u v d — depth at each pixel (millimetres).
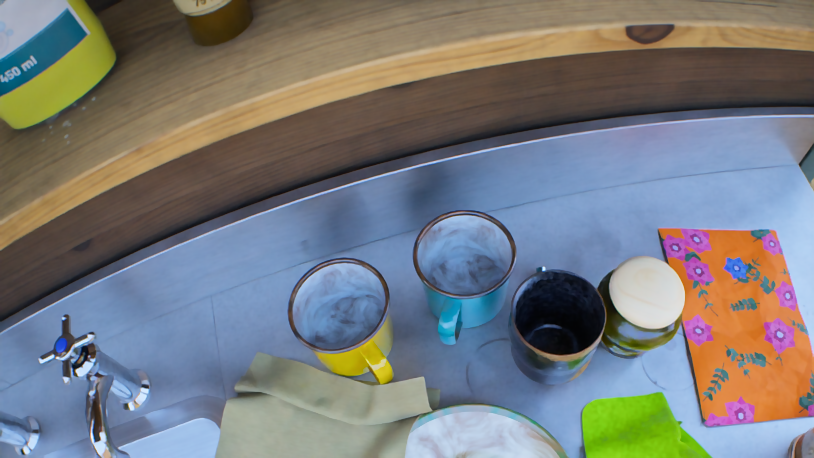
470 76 441
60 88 207
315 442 579
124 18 240
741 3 238
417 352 597
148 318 600
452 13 230
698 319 602
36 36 171
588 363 558
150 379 593
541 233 622
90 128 221
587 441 575
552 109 518
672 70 473
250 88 222
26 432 561
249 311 607
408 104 455
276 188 517
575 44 239
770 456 577
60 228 427
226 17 215
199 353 598
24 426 558
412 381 546
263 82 222
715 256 618
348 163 518
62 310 512
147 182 430
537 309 567
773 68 479
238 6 215
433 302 563
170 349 600
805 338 593
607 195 633
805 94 537
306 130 448
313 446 578
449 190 569
